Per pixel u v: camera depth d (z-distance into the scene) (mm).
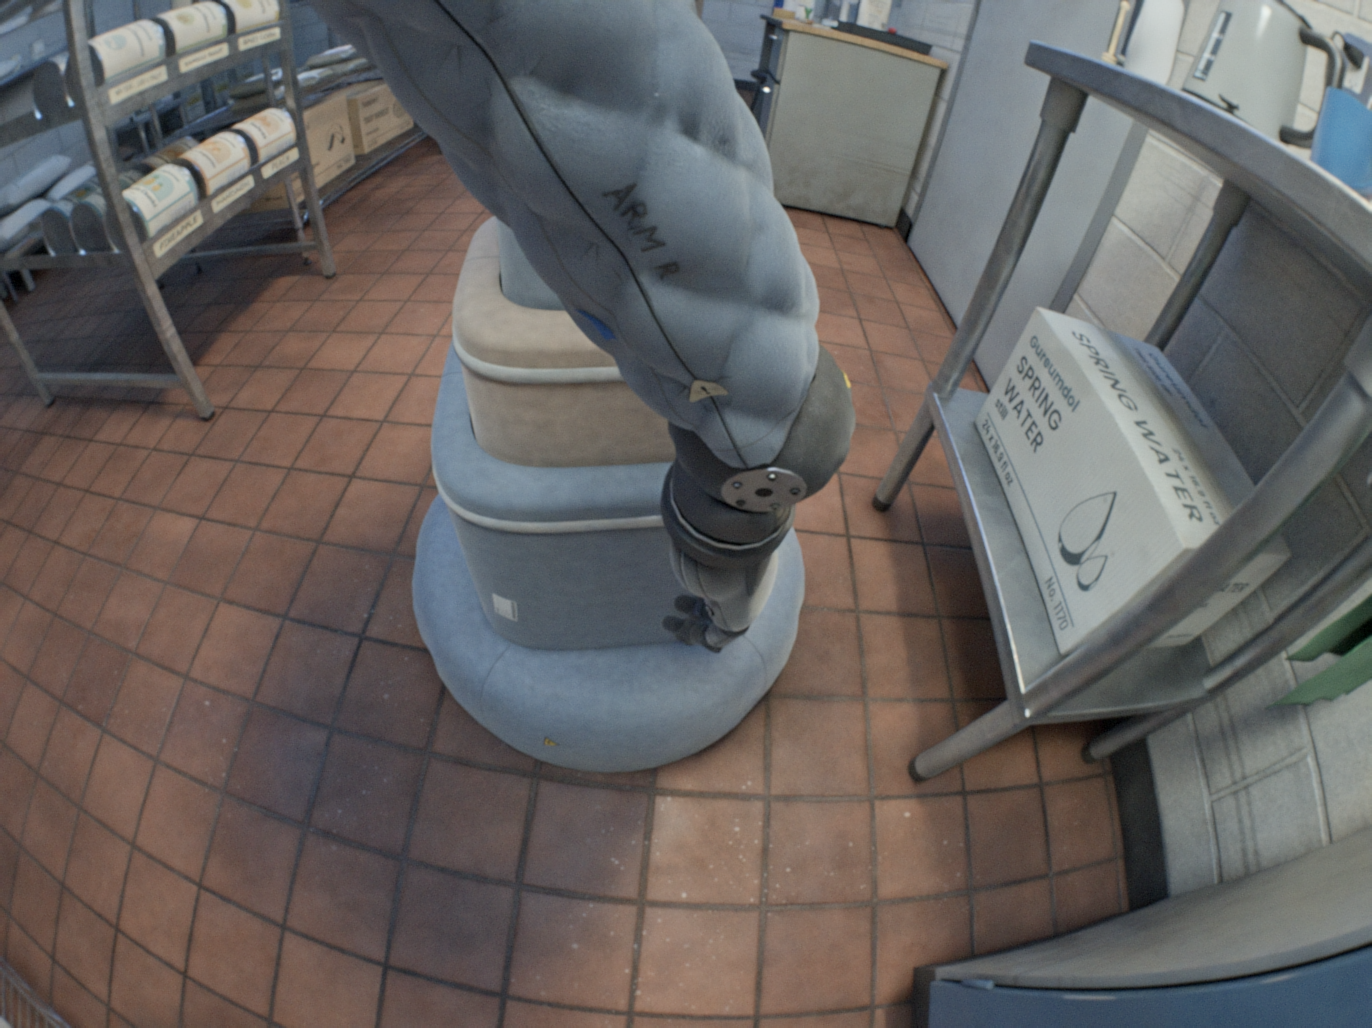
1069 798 693
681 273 122
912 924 581
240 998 392
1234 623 532
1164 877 505
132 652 684
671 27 83
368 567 876
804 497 205
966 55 1354
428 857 600
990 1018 314
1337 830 238
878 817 688
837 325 1491
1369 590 295
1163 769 602
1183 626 506
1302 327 415
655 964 544
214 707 667
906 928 577
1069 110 455
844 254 1824
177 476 945
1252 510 253
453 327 405
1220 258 564
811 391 184
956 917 582
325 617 805
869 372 1360
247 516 907
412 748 696
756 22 3555
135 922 401
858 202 1987
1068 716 500
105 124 506
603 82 84
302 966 456
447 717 734
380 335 1296
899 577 964
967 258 1492
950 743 635
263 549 867
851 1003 508
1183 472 448
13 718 512
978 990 352
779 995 519
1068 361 570
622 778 708
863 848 658
